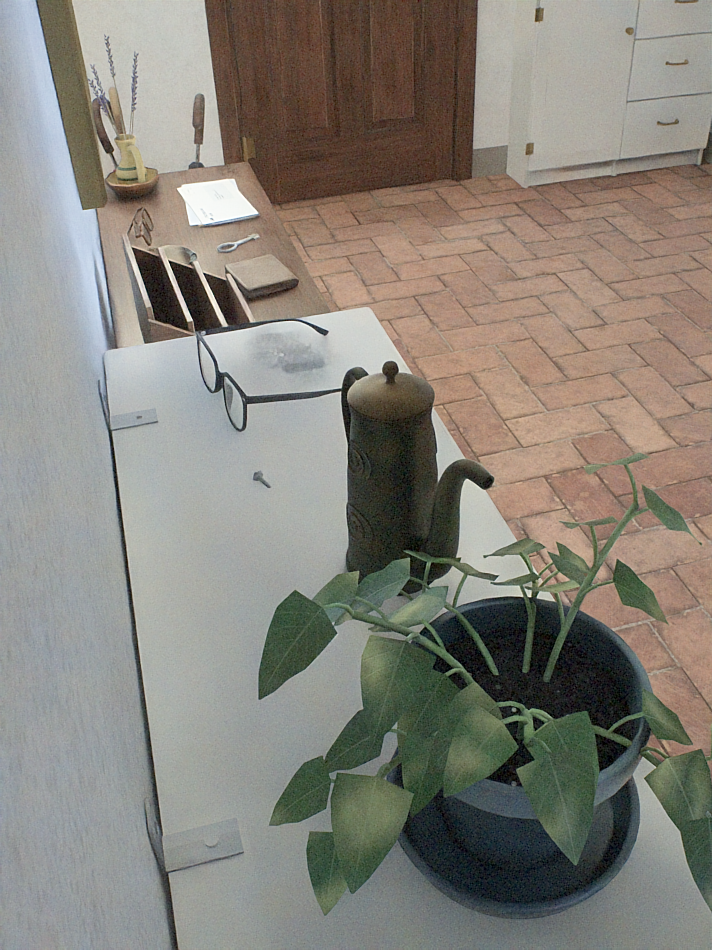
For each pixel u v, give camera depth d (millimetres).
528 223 3726
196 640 630
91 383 748
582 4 3586
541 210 3826
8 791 207
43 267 538
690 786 413
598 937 480
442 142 4008
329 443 838
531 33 3658
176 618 646
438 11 3672
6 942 179
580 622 503
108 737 401
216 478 803
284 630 405
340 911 497
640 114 3940
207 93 3622
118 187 1856
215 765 550
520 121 3924
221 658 642
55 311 559
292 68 3658
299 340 987
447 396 2746
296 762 573
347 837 415
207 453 833
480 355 2926
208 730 570
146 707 636
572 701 473
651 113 3951
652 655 1939
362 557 673
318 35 3609
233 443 844
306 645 396
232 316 1438
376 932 487
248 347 980
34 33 902
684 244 3521
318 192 3992
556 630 514
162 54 3492
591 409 2665
